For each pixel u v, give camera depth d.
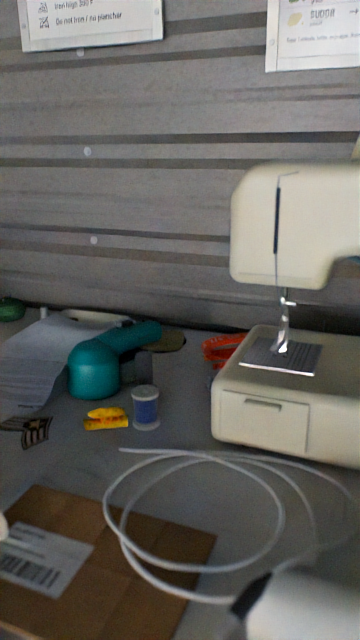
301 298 0.787
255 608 0.307
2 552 0.392
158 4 0.719
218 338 0.729
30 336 0.806
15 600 0.351
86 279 0.926
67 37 0.785
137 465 0.493
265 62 0.691
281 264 0.475
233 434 0.503
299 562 0.333
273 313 0.813
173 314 0.882
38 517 0.427
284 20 0.669
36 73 0.834
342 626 0.291
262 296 0.810
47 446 0.532
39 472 0.491
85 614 0.340
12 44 0.846
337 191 0.436
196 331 0.836
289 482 0.469
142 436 0.547
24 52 0.851
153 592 0.355
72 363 0.602
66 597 0.353
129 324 0.658
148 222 0.843
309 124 0.703
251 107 0.725
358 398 0.461
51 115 0.848
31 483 0.476
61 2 0.774
